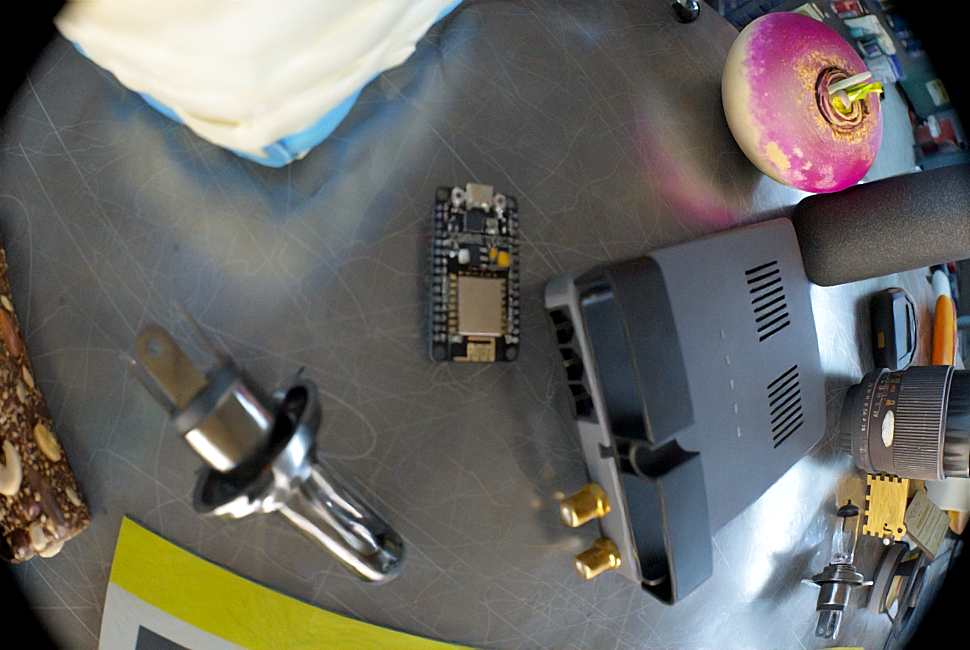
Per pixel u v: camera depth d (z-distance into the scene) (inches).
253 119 3.06
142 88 2.74
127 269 4.11
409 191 5.35
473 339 5.08
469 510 5.39
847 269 7.08
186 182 4.40
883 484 9.01
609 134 6.48
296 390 4.34
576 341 5.12
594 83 6.47
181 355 3.14
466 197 5.13
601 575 6.02
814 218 7.44
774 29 5.52
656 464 4.62
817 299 8.46
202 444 3.27
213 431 3.26
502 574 5.49
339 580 4.77
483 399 5.53
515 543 5.58
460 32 5.71
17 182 3.42
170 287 4.31
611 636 6.06
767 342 6.18
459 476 5.37
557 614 5.74
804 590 8.27
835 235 6.99
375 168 5.21
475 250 5.11
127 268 4.11
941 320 12.50
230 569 4.32
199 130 3.20
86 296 3.89
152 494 4.07
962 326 112.24
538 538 5.69
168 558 3.99
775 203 8.04
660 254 5.43
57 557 3.41
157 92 2.82
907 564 9.24
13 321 3.32
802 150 6.02
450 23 5.67
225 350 4.52
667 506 4.31
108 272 4.01
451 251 5.08
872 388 7.86
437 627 5.14
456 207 5.13
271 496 3.55
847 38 49.48
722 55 7.94
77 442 3.74
